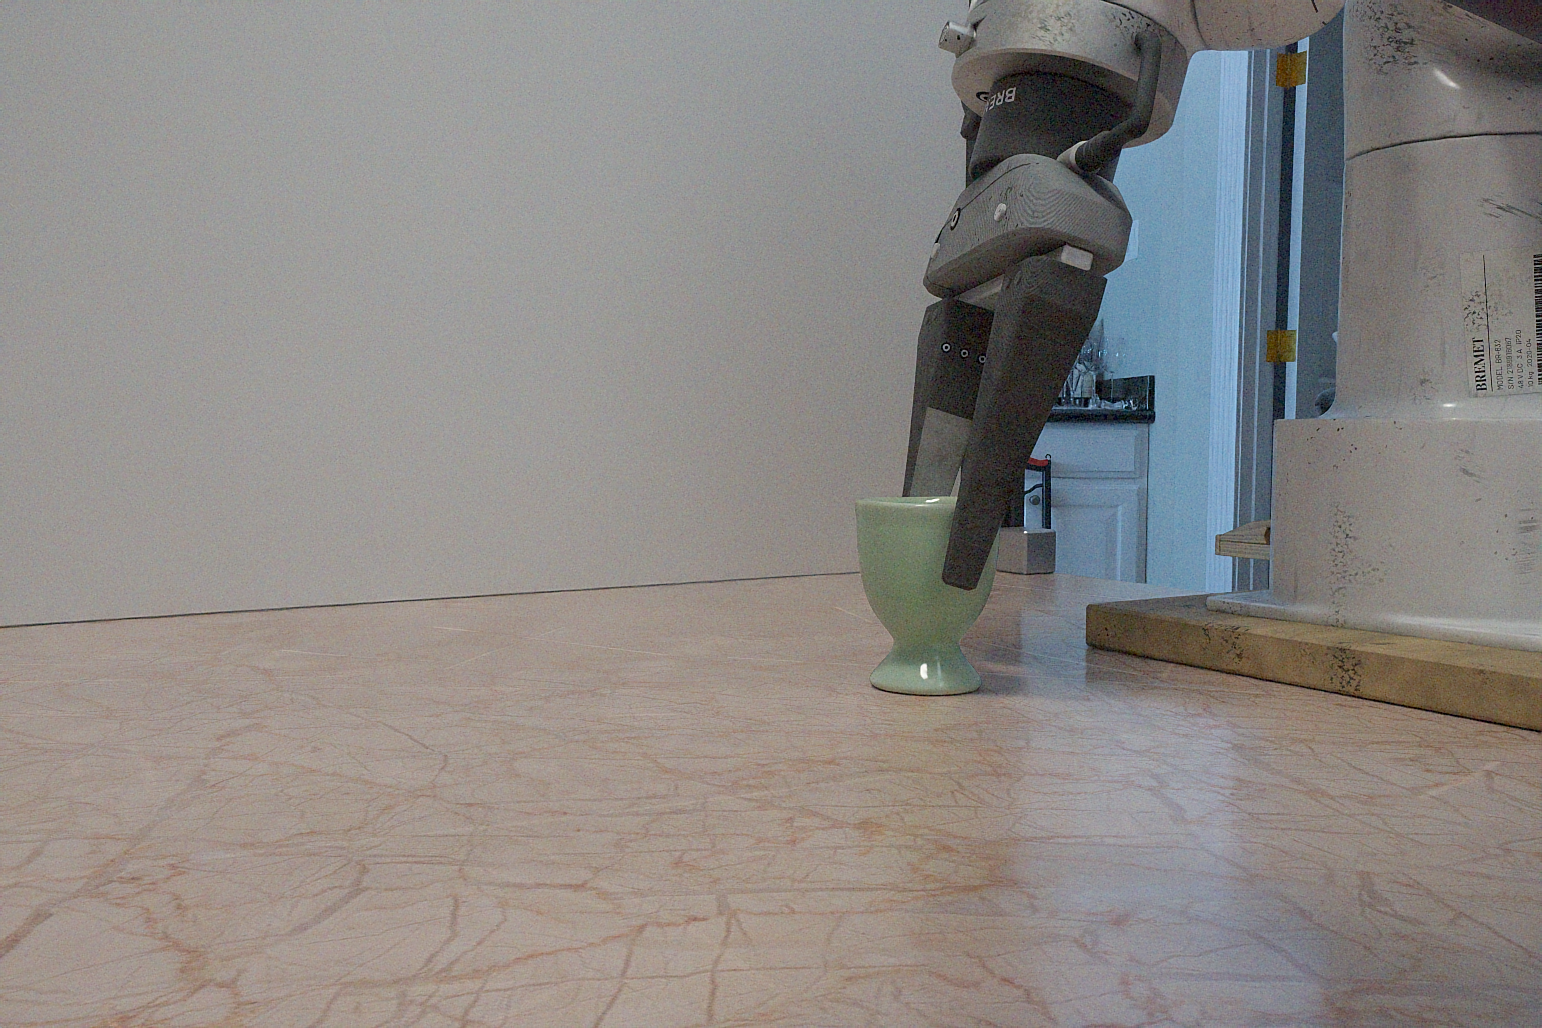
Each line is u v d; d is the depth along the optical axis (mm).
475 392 697
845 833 296
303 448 652
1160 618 522
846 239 819
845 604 684
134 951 229
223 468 633
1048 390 425
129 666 496
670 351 757
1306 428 508
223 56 625
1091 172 433
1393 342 499
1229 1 435
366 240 664
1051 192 416
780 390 798
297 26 642
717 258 771
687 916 245
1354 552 490
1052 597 721
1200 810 318
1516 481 464
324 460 658
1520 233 481
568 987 214
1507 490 464
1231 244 3771
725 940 234
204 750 369
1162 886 264
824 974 220
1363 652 452
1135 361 4152
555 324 719
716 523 779
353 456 665
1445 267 487
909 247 845
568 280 722
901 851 284
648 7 740
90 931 238
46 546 596
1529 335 483
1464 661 425
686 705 431
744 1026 201
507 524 710
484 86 692
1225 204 3783
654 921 243
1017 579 807
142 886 261
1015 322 418
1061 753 372
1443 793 336
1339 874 273
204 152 623
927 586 443
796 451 807
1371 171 507
